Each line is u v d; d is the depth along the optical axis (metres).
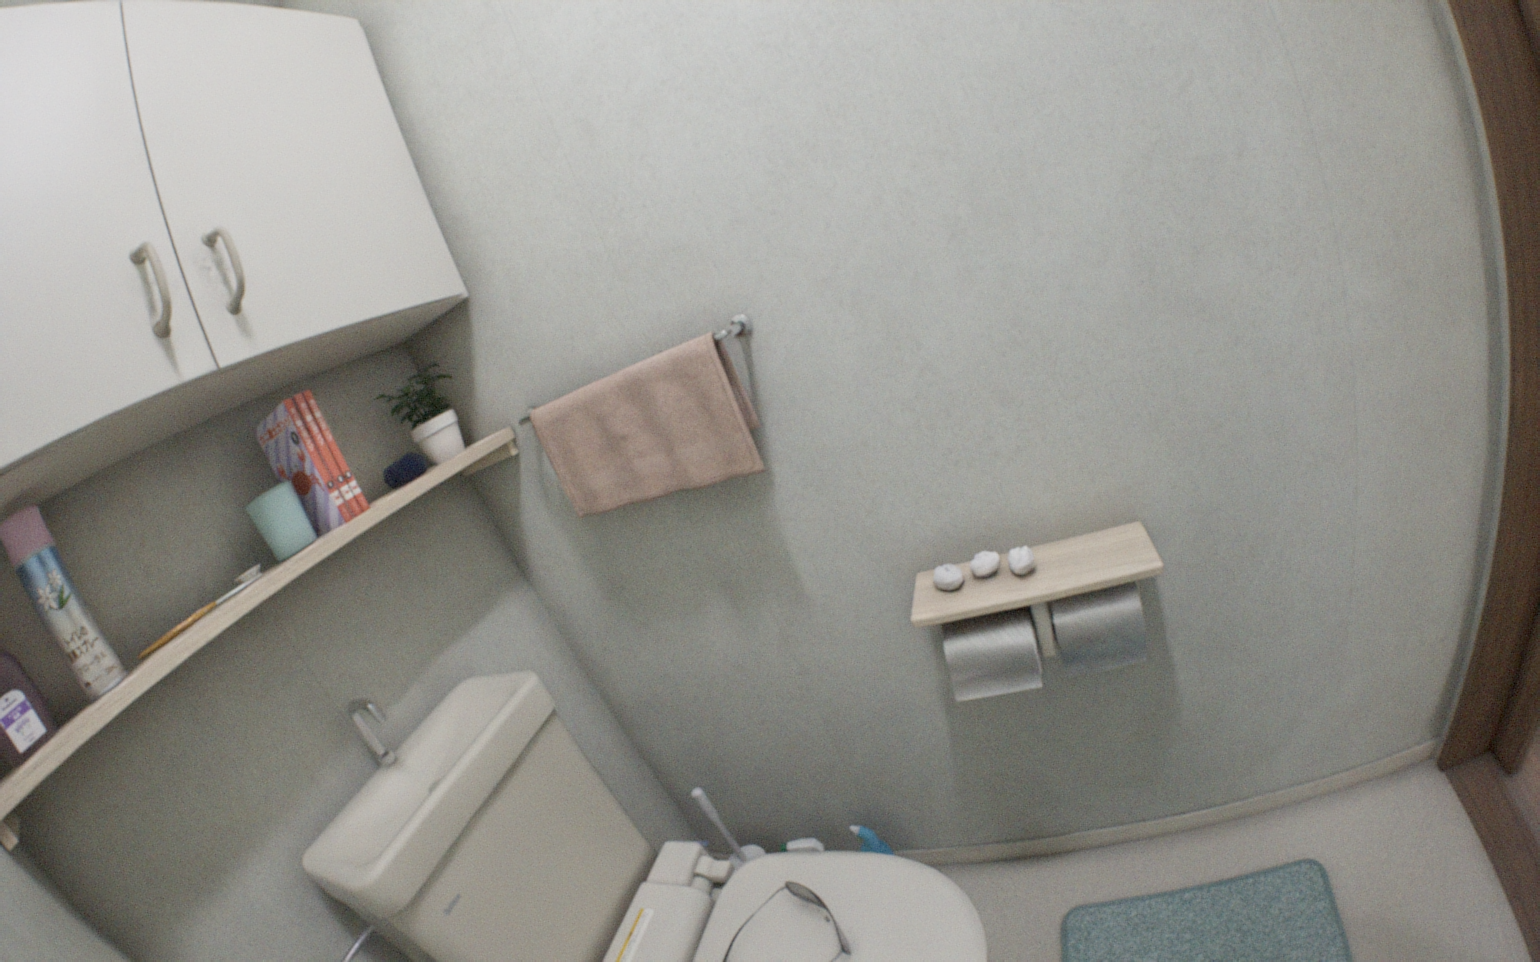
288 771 0.612
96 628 0.386
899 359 0.759
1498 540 0.543
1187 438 0.693
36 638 0.359
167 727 0.484
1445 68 0.354
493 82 0.714
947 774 1.055
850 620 0.956
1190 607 0.788
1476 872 0.508
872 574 0.908
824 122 0.651
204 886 0.454
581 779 0.840
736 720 1.129
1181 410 0.681
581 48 0.668
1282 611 0.745
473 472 1.011
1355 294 0.540
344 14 0.697
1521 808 0.517
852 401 0.800
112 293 0.369
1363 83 0.421
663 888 0.833
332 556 0.761
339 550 0.774
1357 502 0.643
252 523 0.655
